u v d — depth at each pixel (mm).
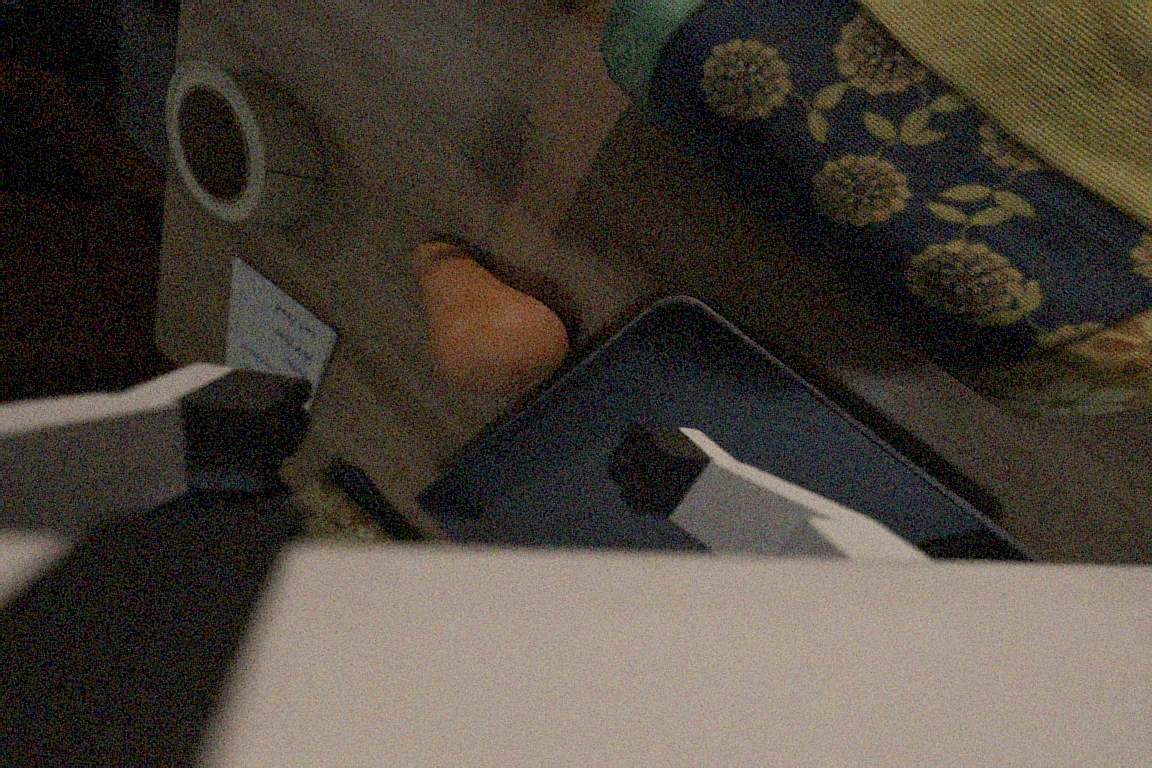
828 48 97
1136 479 129
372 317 279
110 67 1519
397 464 337
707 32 102
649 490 70
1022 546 123
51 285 1445
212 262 354
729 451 187
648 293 181
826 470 170
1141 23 79
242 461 52
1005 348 99
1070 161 90
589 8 150
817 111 101
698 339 174
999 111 92
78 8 1501
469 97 185
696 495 70
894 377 149
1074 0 81
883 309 118
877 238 103
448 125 196
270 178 224
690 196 158
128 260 1690
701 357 177
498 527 297
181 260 380
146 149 1654
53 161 1985
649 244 172
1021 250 94
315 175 243
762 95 102
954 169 97
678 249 168
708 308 139
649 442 75
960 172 97
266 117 214
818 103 100
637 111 155
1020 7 85
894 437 157
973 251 95
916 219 99
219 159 265
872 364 151
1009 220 95
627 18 112
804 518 57
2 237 1443
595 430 220
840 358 155
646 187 164
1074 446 133
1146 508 130
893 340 145
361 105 215
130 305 1560
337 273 279
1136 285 88
